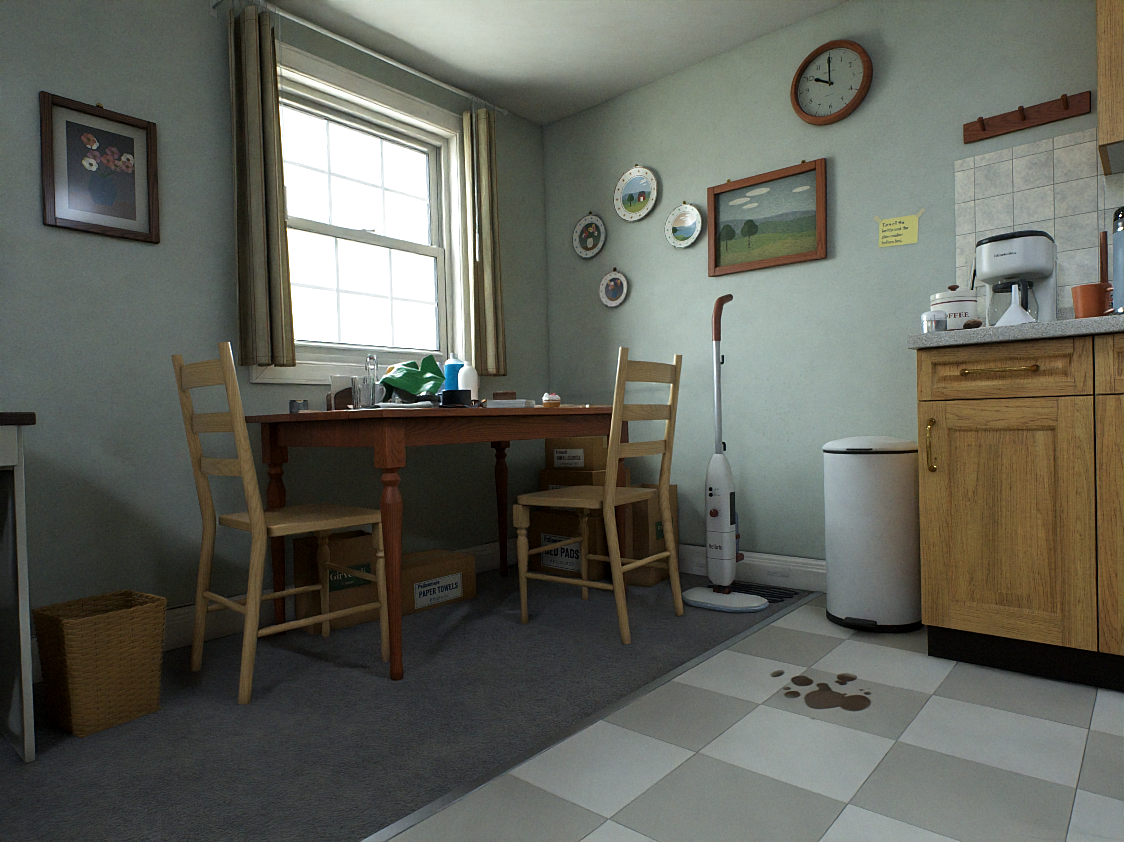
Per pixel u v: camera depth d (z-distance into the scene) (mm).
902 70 2447
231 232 2368
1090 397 1648
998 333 1740
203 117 2303
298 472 2544
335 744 1511
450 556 2737
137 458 2143
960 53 2327
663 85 3097
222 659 2091
